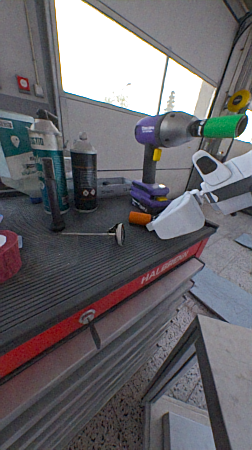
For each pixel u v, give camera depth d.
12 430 0.177
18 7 1.094
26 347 0.159
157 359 0.851
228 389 0.225
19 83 1.225
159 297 0.269
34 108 1.403
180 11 1.697
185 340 0.362
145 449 0.524
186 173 3.353
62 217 0.359
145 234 0.322
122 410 0.677
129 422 0.649
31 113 1.407
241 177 0.204
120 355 0.307
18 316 0.154
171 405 0.613
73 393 0.255
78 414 0.326
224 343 0.279
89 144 0.328
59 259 0.233
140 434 0.625
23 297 0.173
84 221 0.351
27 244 0.259
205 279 1.378
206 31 2.003
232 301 1.176
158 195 0.397
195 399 0.726
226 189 0.214
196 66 2.171
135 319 0.239
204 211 3.075
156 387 0.515
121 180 0.647
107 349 0.254
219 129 0.229
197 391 0.751
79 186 0.355
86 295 0.177
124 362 0.354
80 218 0.363
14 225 0.310
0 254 0.168
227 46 2.333
